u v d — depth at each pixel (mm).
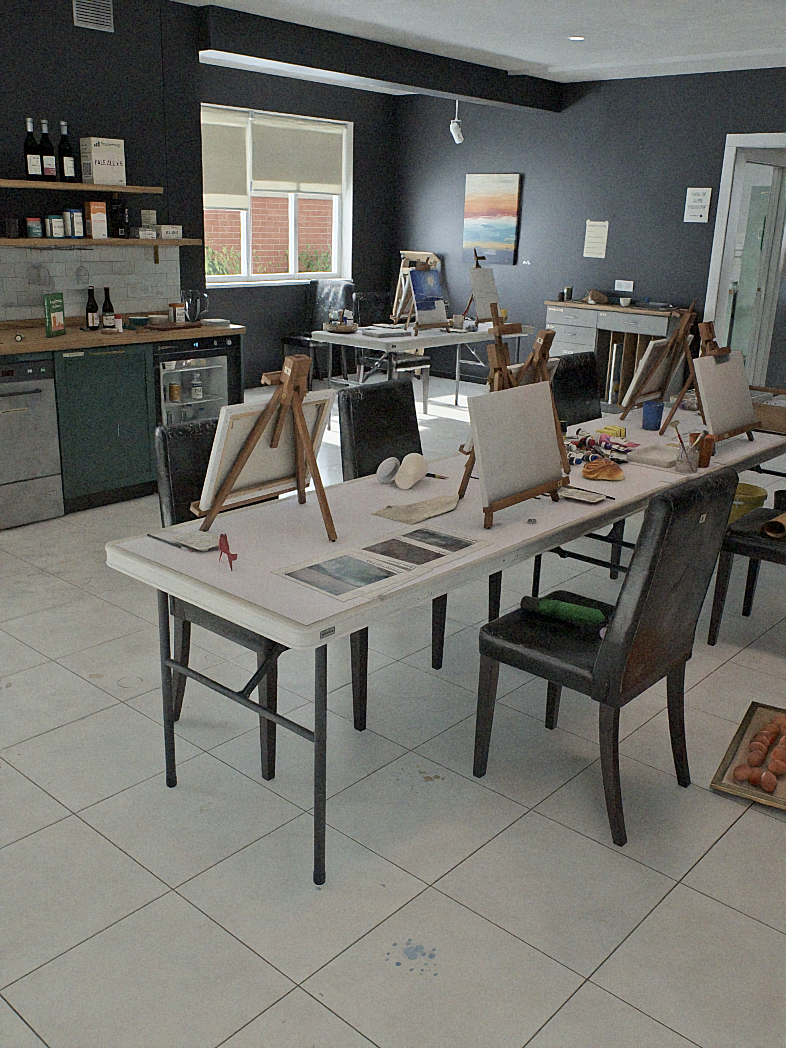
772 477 6321
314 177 9074
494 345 2717
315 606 2115
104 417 5099
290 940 2173
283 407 2536
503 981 2074
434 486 3084
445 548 2510
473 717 3167
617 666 2406
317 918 2243
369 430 3557
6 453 4735
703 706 3286
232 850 2472
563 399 4514
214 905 2275
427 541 2560
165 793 2704
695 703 3305
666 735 3093
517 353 7872
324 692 2195
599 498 2958
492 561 2490
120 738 2976
